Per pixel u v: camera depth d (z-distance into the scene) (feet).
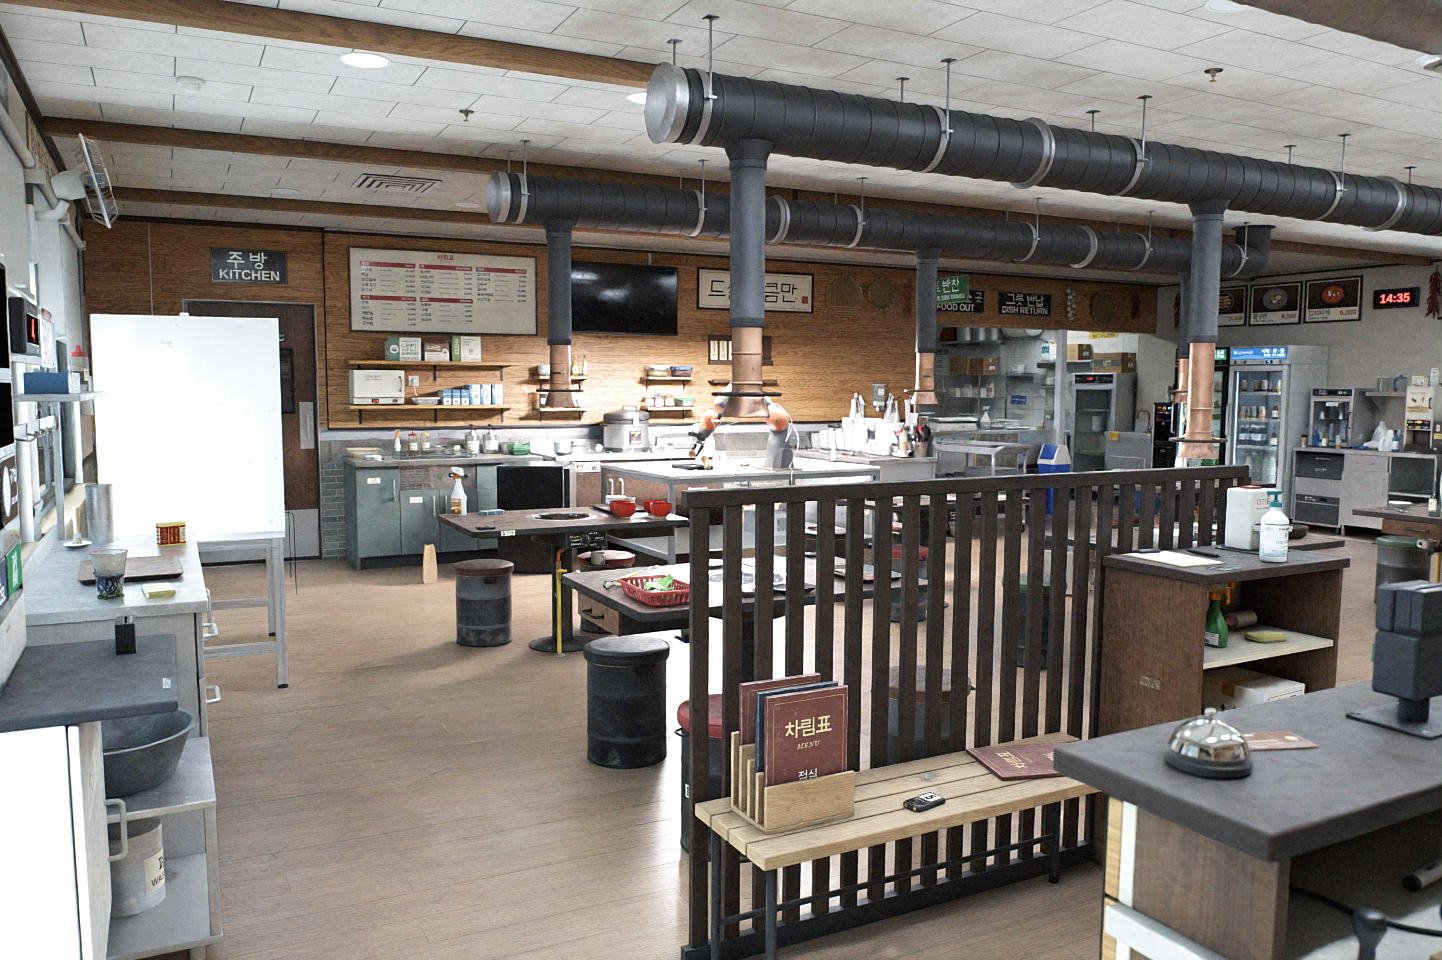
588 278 31.110
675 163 19.799
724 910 8.731
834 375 35.671
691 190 19.845
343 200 23.839
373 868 10.453
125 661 6.009
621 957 8.852
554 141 18.019
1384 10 9.404
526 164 19.670
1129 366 44.213
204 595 9.877
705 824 8.572
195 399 15.699
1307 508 35.102
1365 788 3.467
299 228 27.637
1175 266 25.667
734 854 8.723
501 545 26.682
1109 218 25.975
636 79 13.531
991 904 9.773
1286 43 12.596
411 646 19.342
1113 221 26.448
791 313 34.704
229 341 15.826
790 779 7.983
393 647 19.261
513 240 30.071
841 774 8.118
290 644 19.435
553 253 18.706
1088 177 14.898
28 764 5.012
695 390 33.359
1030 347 50.457
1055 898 9.885
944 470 38.322
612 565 20.259
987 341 51.372
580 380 31.606
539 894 9.945
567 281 18.818
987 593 9.728
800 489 8.679
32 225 14.132
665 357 32.797
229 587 24.833
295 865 10.505
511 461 28.046
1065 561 10.143
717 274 33.323
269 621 20.006
